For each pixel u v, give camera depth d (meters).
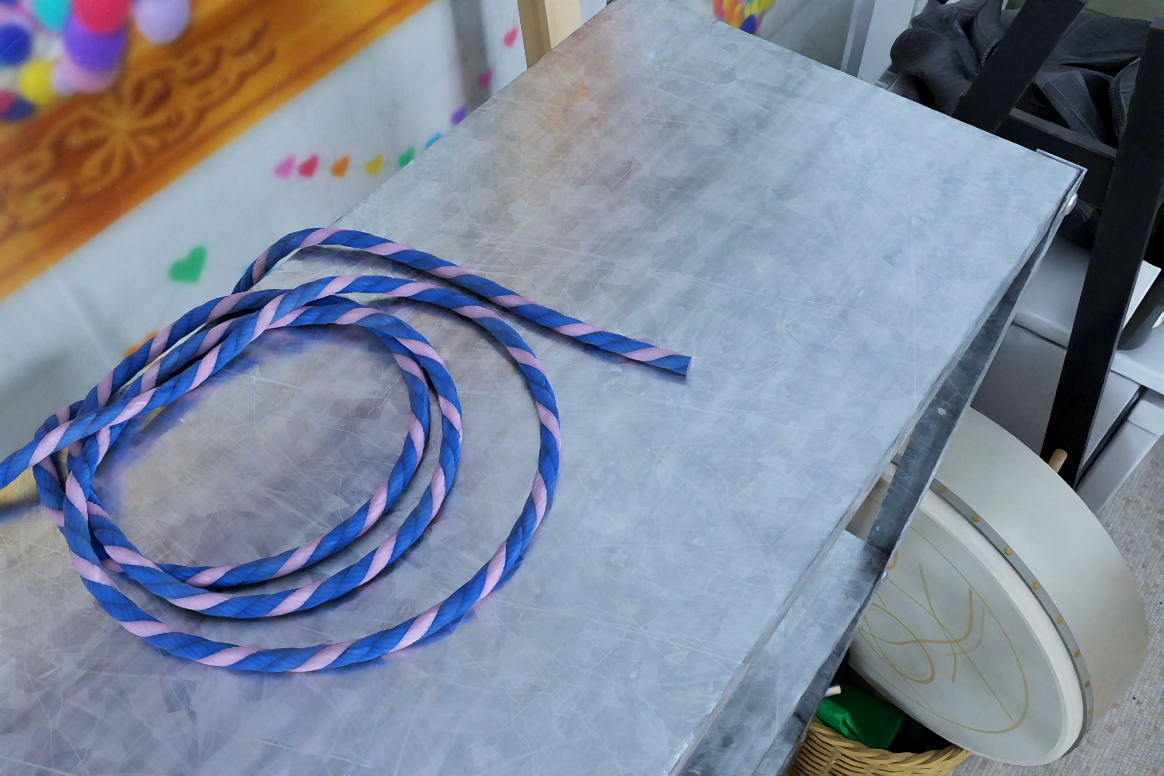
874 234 0.522
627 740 0.372
